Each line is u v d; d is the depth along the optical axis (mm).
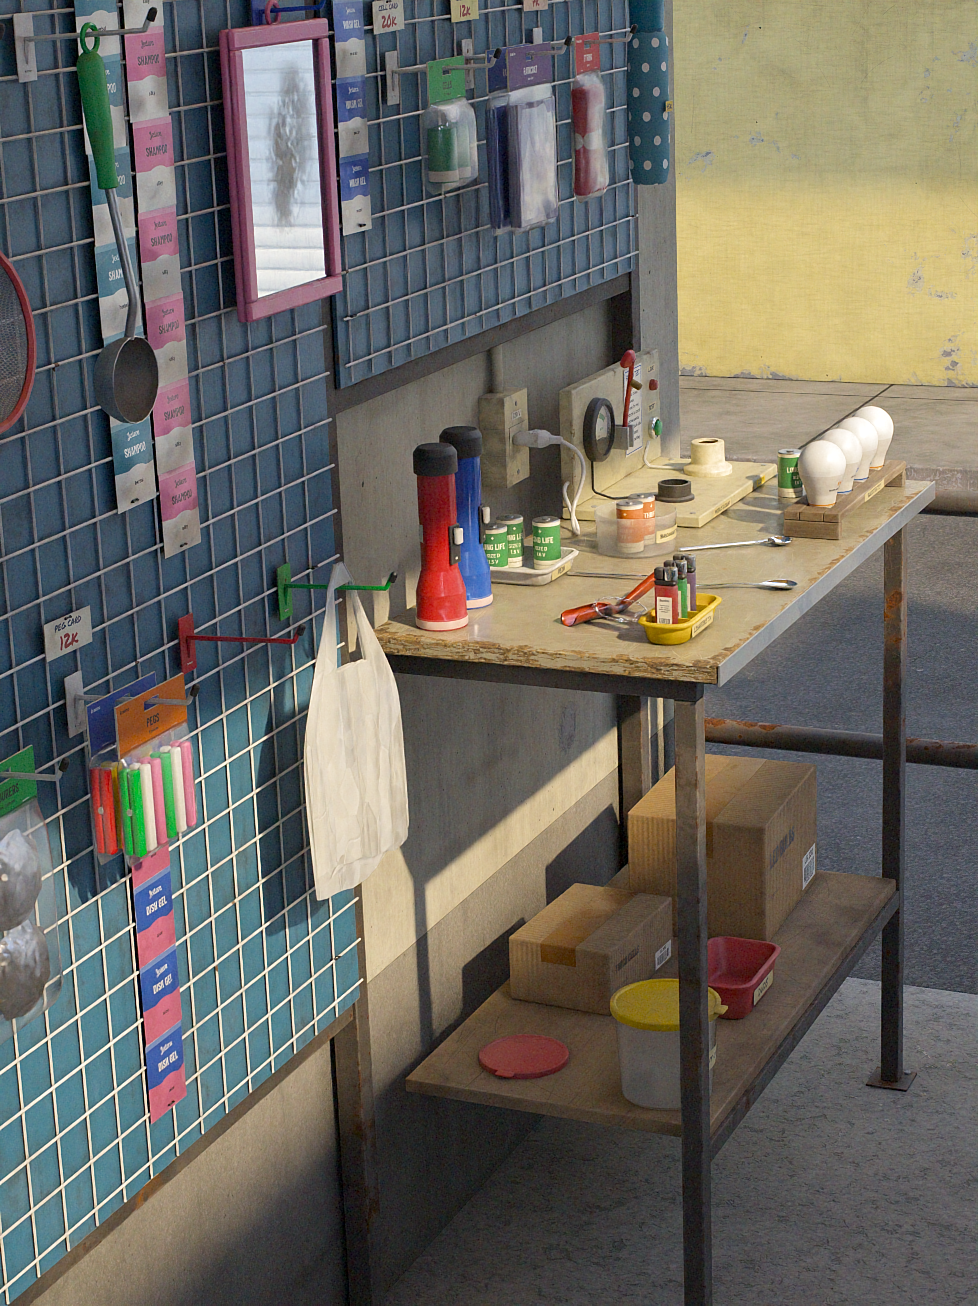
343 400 2795
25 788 2140
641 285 3702
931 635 5843
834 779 4935
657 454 3572
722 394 8001
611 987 3174
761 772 3523
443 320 2988
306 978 2805
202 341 2489
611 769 3752
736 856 3347
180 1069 2543
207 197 2475
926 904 4319
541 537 3046
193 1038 2586
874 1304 3111
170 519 2441
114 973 2436
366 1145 2996
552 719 3525
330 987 2861
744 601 2909
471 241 3041
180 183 2428
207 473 2506
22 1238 2327
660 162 3331
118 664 2397
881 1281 3162
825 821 4717
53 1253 2378
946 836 4620
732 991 3140
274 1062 2752
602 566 3084
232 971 2649
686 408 7809
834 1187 3393
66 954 2356
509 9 3087
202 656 2539
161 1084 2511
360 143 2739
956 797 4813
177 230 2430
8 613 2216
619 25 3416
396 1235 3191
